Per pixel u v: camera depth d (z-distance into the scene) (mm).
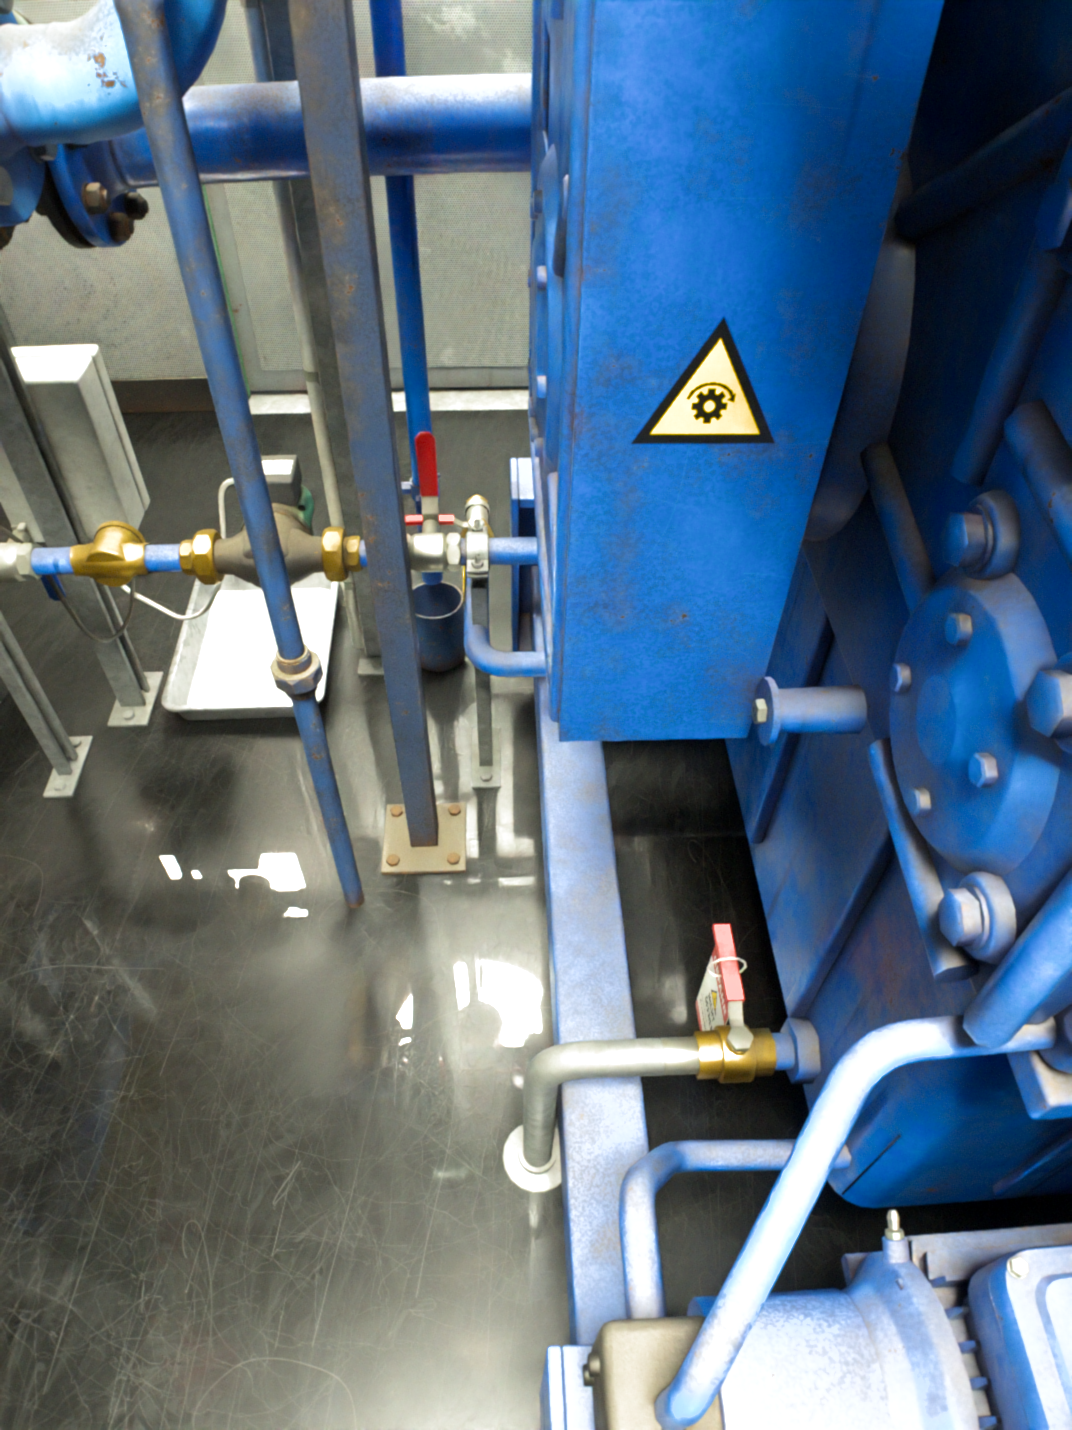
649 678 551
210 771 1432
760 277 375
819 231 362
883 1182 746
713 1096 1107
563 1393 584
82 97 615
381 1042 1148
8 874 1301
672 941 1246
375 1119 1085
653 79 320
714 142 336
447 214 1900
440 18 1638
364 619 1531
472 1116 1089
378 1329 939
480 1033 1158
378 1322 944
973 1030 393
